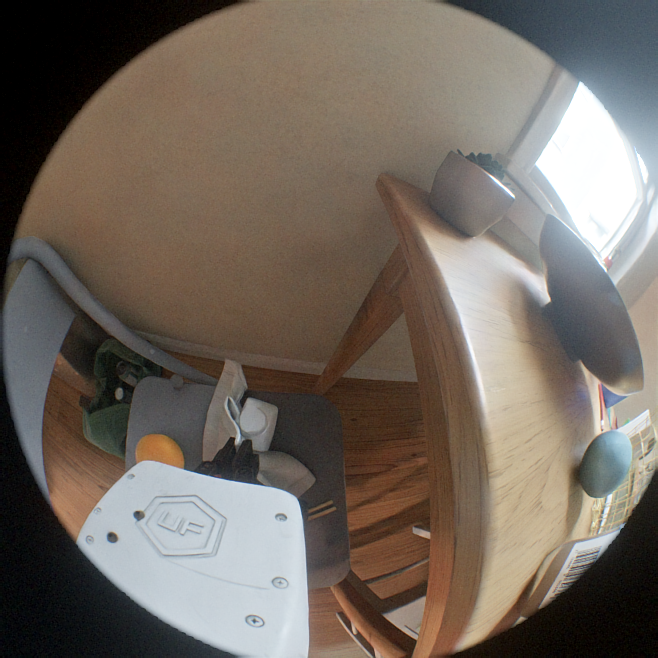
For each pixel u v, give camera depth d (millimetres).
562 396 99
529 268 263
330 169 240
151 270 352
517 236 305
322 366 784
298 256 374
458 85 107
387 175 211
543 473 57
